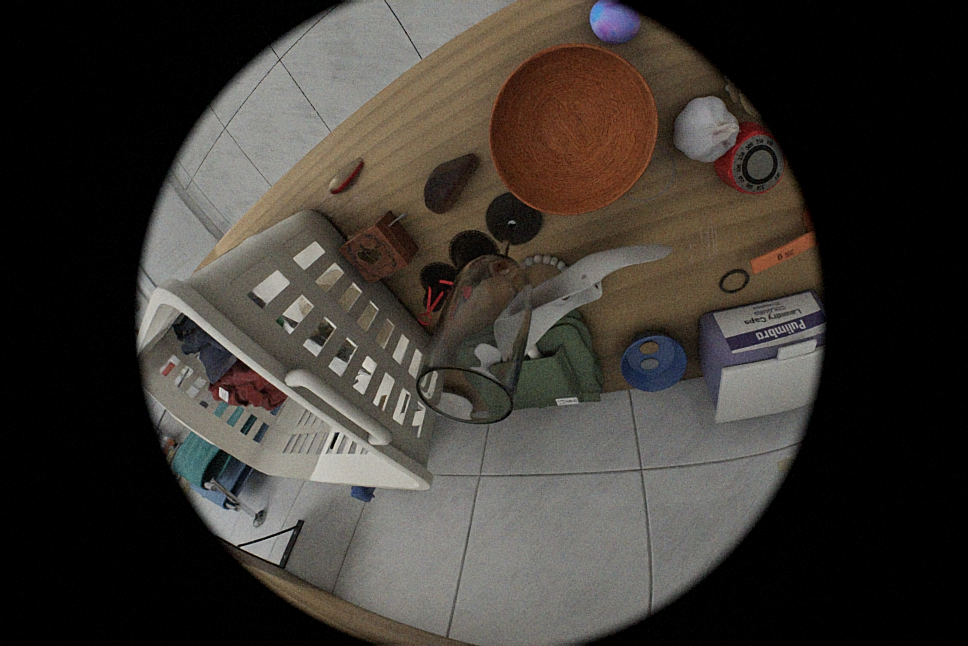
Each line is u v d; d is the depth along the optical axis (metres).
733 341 0.294
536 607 0.314
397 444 0.323
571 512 0.381
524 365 0.382
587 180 0.248
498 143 0.225
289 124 1.078
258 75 0.943
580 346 0.370
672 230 0.284
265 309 0.242
